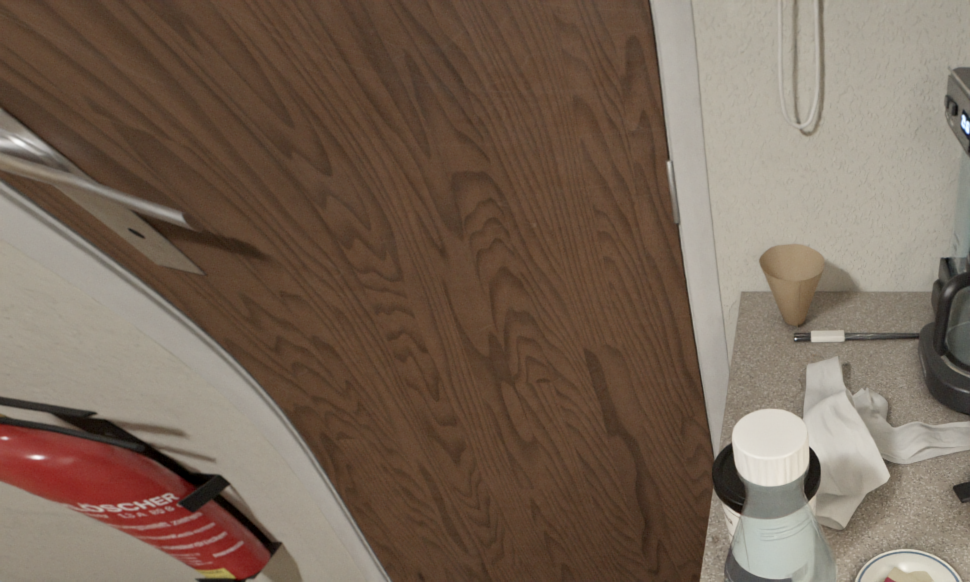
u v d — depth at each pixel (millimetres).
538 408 1260
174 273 1058
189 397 1193
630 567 1593
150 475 1236
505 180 951
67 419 1240
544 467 1365
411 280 1054
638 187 977
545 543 1526
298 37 852
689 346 1177
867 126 913
